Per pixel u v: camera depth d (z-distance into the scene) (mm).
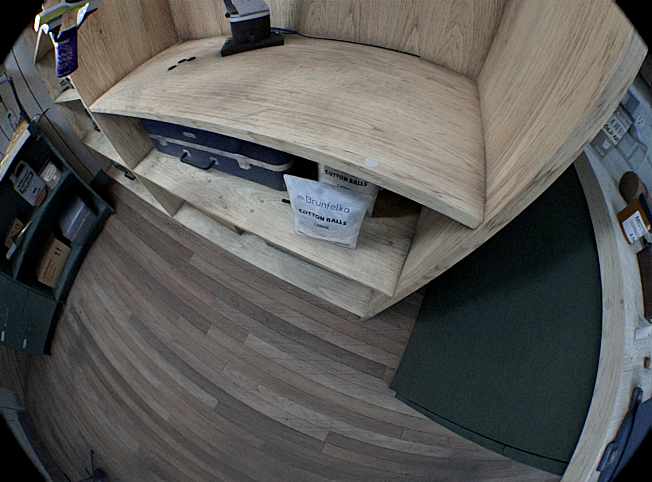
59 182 602
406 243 549
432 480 565
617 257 124
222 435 657
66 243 828
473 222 203
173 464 533
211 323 874
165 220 1081
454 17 263
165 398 693
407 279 429
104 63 307
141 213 1097
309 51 359
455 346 508
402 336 887
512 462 533
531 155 129
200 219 968
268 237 542
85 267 914
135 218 1081
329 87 284
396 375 795
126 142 561
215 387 754
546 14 72
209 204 579
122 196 1152
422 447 659
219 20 426
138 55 406
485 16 224
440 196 204
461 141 247
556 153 97
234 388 762
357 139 232
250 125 240
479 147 246
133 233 1037
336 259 525
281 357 835
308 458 643
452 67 368
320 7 351
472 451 618
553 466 73
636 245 130
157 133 559
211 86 294
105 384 645
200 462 571
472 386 351
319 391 781
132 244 1008
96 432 475
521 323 307
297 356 841
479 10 220
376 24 353
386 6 304
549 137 104
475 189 212
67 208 797
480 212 199
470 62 335
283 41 371
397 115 259
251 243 927
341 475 606
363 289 863
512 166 160
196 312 889
